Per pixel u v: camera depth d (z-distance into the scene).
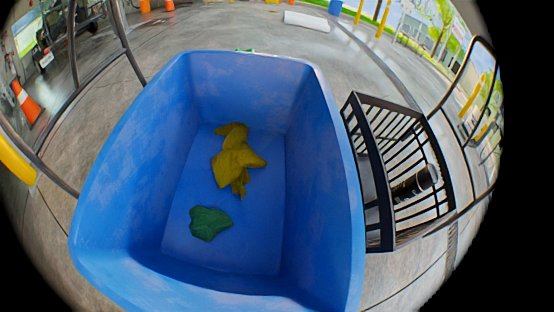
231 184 0.403
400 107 0.286
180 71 0.378
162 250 0.272
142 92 0.263
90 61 1.072
